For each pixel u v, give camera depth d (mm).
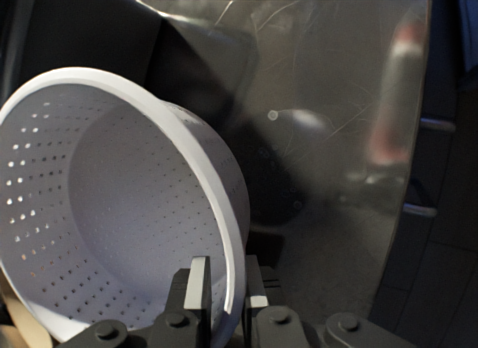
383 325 1014
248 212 130
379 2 146
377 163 164
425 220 897
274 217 202
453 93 791
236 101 201
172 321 72
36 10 124
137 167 143
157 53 228
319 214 186
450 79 788
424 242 907
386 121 157
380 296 1008
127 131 140
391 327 999
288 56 179
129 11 182
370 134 163
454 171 829
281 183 195
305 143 183
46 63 147
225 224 82
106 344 63
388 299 994
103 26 171
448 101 804
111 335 66
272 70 185
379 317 1019
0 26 107
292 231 197
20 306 397
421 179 887
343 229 180
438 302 901
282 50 180
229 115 206
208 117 214
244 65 194
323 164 180
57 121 122
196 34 208
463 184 819
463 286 851
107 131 143
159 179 142
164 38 223
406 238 937
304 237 193
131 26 192
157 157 139
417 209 254
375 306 1022
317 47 169
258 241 211
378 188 166
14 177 121
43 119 113
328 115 173
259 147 199
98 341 64
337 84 167
